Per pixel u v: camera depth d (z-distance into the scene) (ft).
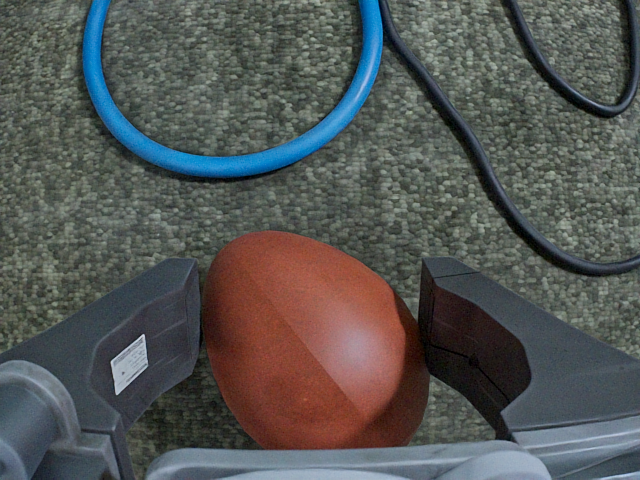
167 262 0.503
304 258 0.494
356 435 0.447
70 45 0.693
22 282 0.655
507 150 0.658
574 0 0.682
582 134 0.658
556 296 0.634
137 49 0.688
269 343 0.454
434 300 0.462
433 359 0.471
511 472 0.186
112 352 0.377
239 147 0.667
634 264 0.621
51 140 0.677
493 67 0.672
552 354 0.342
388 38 0.680
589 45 0.673
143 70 0.684
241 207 0.658
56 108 0.682
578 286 0.635
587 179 0.651
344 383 0.439
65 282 0.653
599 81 0.666
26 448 0.223
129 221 0.660
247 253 0.508
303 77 0.676
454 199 0.652
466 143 0.660
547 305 0.633
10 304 0.651
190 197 0.661
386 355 0.455
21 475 0.218
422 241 0.647
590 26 0.677
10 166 0.674
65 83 0.686
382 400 0.449
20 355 0.338
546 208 0.648
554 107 0.663
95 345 0.357
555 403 0.291
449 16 0.682
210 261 0.651
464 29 0.679
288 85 0.675
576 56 0.671
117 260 0.654
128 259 0.654
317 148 0.648
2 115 0.684
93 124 0.677
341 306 0.462
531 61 0.672
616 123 0.659
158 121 0.675
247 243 0.522
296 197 0.657
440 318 0.455
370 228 0.651
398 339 0.468
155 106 0.677
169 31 0.690
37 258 0.658
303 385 0.440
